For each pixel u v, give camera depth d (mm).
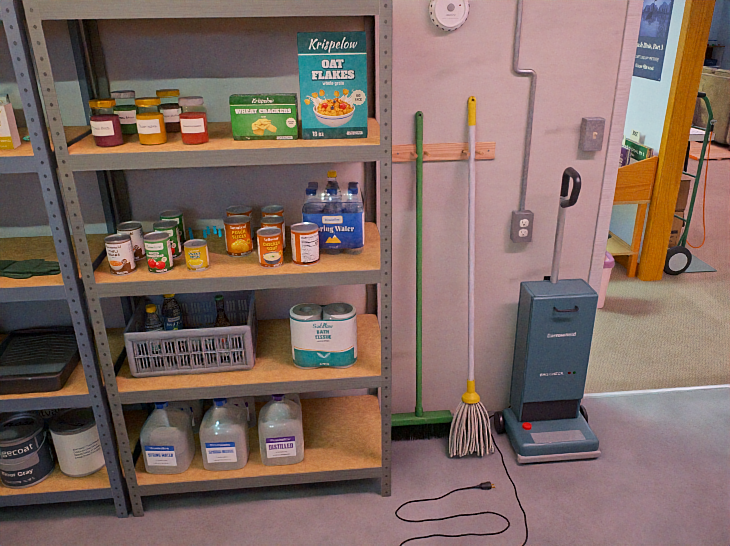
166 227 1938
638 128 3940
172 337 1993
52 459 2198
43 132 1646
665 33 3590
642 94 3872
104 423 2016
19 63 1568
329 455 2258
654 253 3896
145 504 2236
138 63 2023
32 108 1613
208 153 1704
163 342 2004
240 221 1974
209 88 2075
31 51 1978
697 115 7838
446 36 2083
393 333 2521
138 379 2040
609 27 2124
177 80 2056
